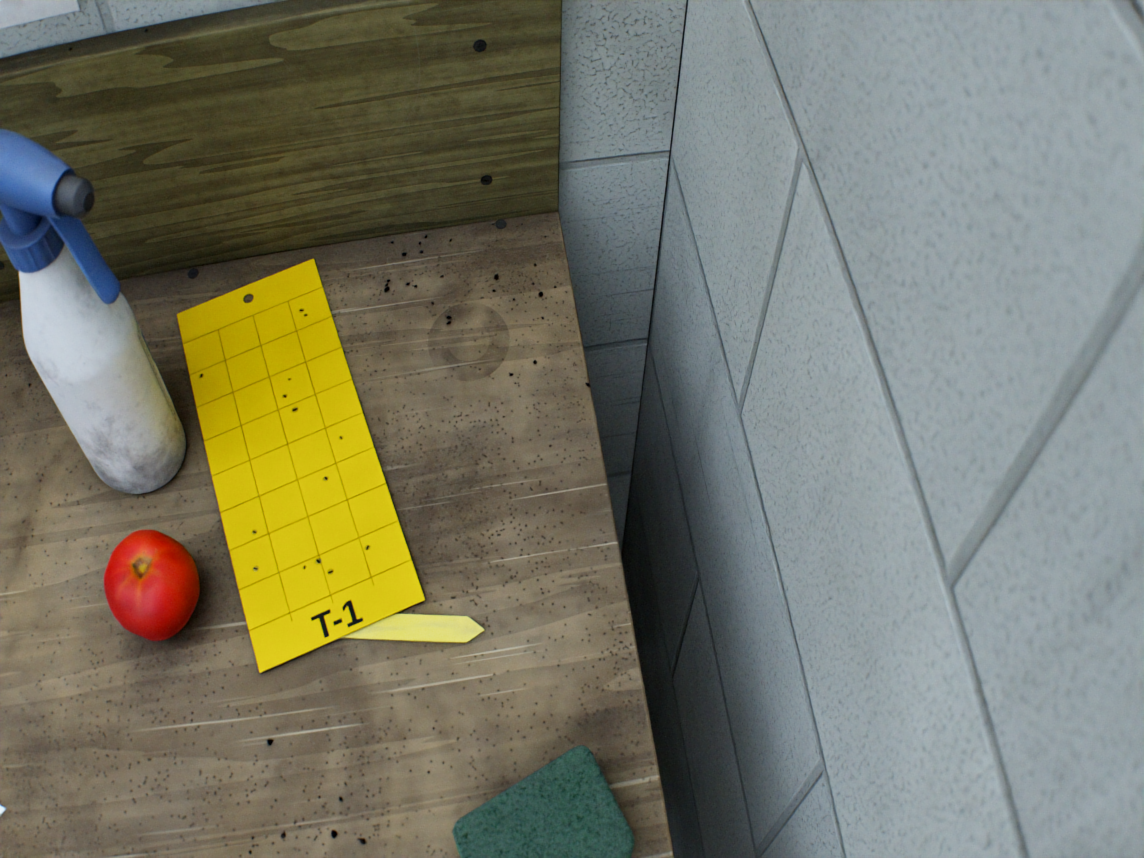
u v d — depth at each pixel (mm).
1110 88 273
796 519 625
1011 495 362
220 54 667
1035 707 355
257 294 800
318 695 650
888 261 450
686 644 1010
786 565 655
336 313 793
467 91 734
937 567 432
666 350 959
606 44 755
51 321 581
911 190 418
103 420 641
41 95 656
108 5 644
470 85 731
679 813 1145
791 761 682
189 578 639
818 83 506
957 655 418
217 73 678
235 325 785
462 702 650
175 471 718
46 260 555
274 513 707
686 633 1004
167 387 758
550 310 798
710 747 943
